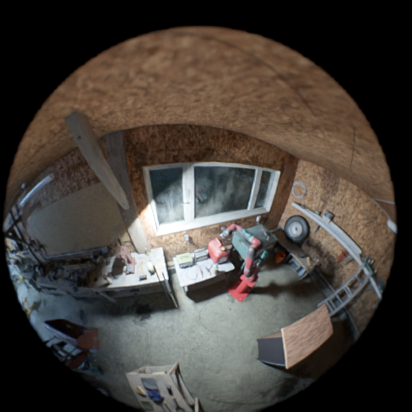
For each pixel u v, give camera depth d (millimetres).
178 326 1319
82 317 824
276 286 1850
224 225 2078
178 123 883
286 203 2584
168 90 258
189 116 682
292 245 2329
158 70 104
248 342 1006
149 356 750
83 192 847
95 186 901
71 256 1133
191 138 1068
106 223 1200
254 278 1457
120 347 716
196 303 1706
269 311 1425
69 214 844
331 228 1249
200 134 1067
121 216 1251
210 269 1725
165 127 896
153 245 1745
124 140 788
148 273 1393
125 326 1108
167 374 342
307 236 2066
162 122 783
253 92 226
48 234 677
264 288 1865
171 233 1743
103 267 1319
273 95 192
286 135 678
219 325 1347
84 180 802
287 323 1097
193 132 1029
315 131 294
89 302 1195
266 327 1170
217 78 175
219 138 1160
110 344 678
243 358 758
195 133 1043
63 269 955
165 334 1165
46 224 605
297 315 1151
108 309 1265
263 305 1558
